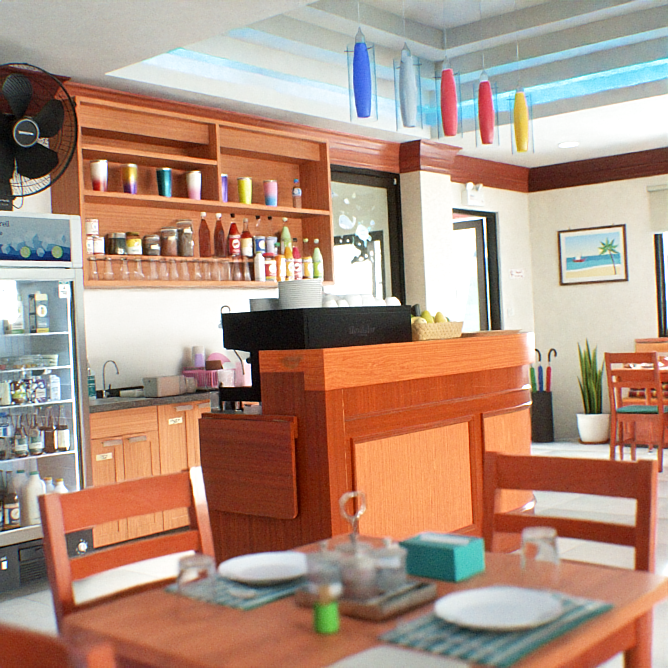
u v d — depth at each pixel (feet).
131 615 5.191
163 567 16.306
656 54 21.192
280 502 12.966
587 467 6.880
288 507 12.873
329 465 12.576
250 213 21.234
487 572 5.730
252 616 5.079
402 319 14.596
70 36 15.003
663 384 27.746
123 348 18.811
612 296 29.528
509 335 16.187
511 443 16.403
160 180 18.973
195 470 7.256
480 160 28.660
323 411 12.591
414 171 25.617
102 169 17.748
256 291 21.664
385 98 23.794
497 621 4.669
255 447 13.236
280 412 13.095
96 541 16.594
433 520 14.569
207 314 20.519
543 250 30.998
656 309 28.651
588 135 25.641
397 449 13.936
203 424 13.909
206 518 7.238
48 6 13.568
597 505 19.731
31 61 16.241
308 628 4.832
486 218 29.971
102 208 18.499
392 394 13.858
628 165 28.959
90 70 17.012
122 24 14.564
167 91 18.814
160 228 19.578
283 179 22.418
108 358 18.531
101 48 15.734
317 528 12.735
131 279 18.977
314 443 12.714
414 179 25.632
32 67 16.607
